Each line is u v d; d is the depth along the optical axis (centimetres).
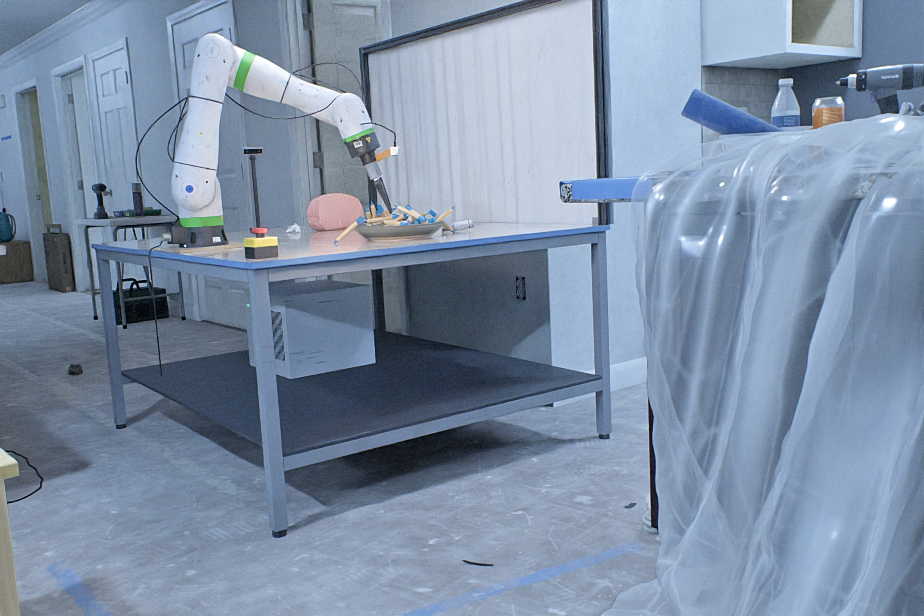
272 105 517.8
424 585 209.5
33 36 853.3
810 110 428.7
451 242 266.2
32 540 250.1
